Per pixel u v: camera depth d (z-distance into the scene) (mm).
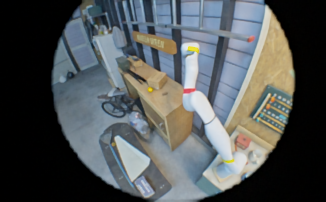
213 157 1485
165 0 1052
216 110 1218
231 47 786
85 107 2430
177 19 991
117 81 2450
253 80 672
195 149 1607
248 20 624
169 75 1678
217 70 862
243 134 901
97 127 1982
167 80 1461
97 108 2397
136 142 1442
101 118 2162
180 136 1509
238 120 909
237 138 811
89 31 2343
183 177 1303
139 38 1640
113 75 2335
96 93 2853
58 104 2510
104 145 1398
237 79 862
